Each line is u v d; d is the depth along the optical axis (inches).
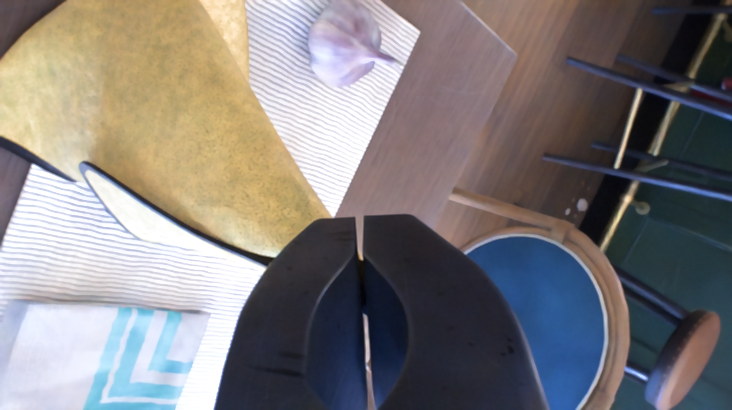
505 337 4.38
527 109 75.13
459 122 20.81
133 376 15.54
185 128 8.88
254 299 4.98
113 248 13.87
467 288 4.93
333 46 14.06
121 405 15.66
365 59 14.45
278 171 8.08
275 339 4.51
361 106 17.28
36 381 13.73
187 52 9.38
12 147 11.44
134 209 9.92
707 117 89.67
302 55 15.20
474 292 4.87
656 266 90.37
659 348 87.59
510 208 34.63
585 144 89.70
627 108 94.42
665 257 89.72
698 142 89.84
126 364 15.24
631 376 74.18
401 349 5.24
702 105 65.68
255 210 7.88
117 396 15.46
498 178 77.17
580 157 90.33
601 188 99.08
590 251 31.71
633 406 88.40
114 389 15.30
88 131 10.33
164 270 15.05
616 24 81.45
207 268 15.94
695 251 86.94
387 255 5.55
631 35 85.57
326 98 16.30
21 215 12.18
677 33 95.48
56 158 11.50
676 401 67.89
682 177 90.43
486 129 70.95
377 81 17.30
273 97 15.13
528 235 33.90
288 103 15.52
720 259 84.39
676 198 90.40
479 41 19.76
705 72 91.00
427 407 3.90
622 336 29.90
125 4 10.17
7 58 10.71
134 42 9.80
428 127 19.80
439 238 5.84
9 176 11.81
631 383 89.31
